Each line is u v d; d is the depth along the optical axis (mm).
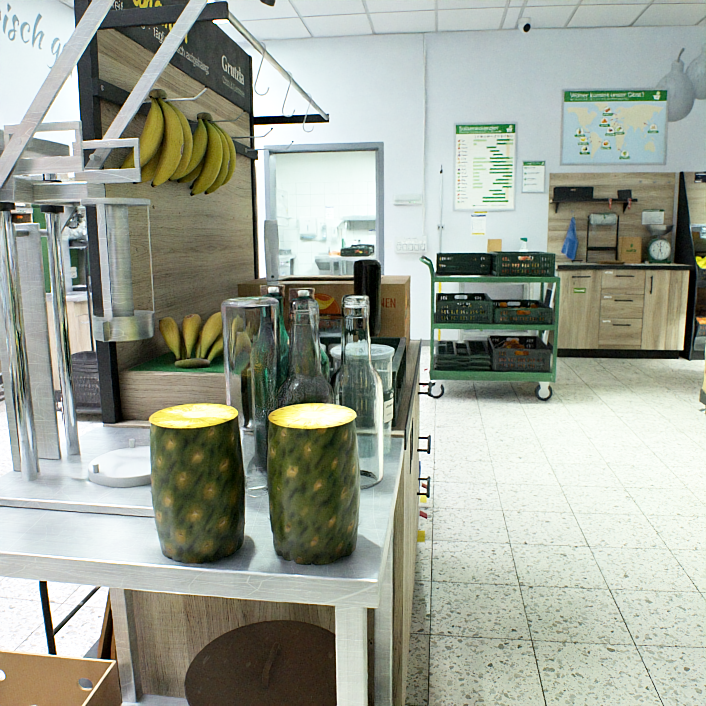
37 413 1004
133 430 1216
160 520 713
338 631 707
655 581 2086
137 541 766
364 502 879
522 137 6182
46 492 880
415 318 6642
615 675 1632
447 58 6140
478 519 2590
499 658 1718
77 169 807
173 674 1349
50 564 728
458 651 1753
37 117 784
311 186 10688
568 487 2904
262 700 929
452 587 2084
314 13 5557
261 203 6638
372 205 10613
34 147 888
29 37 4719
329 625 1276
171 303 1541
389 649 1194
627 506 2684
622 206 6153
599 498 2774
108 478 900
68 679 1387
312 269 10940
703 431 3690
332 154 10548
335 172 10595
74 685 1389
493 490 2886
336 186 10634
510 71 6086
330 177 10620
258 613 1293
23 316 919
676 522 2519
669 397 4484
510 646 1769
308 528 698
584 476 3034
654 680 1606
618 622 1866
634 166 6090
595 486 2909
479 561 2251
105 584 722
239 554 735
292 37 6239
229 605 1299
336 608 702
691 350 5754
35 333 979
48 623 1458
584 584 2083
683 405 4266
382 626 1187
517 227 6342
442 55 6141
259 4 5310
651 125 5993
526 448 3451
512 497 2804
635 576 2122
